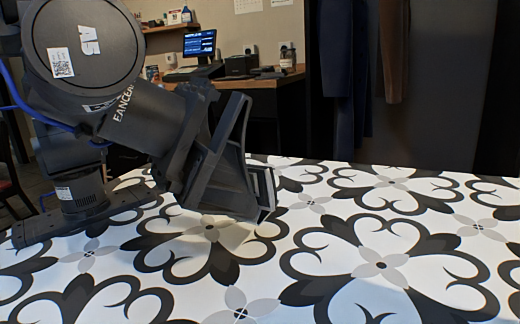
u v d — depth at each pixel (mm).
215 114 1615
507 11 1218
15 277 291
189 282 278
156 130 221
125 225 386
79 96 132
